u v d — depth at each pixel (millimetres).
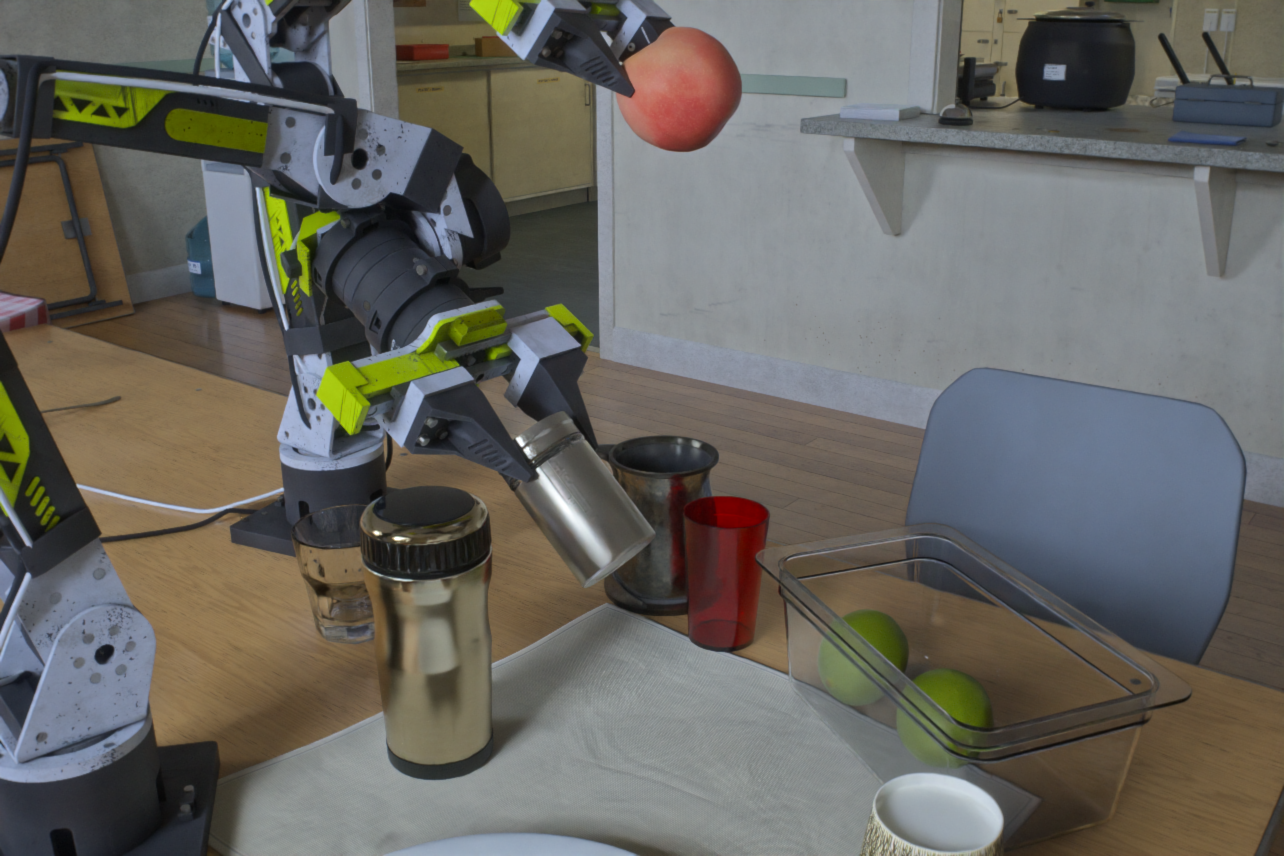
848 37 3400
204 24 5107
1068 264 3186
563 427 672
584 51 775
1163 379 3110
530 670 893
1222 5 6365
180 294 5250
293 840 709
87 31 4708
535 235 6513
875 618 834
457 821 727
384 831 718
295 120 654
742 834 715
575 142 7338
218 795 749
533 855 662
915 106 3209
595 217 7046
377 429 1114
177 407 1482
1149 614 1361
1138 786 756
